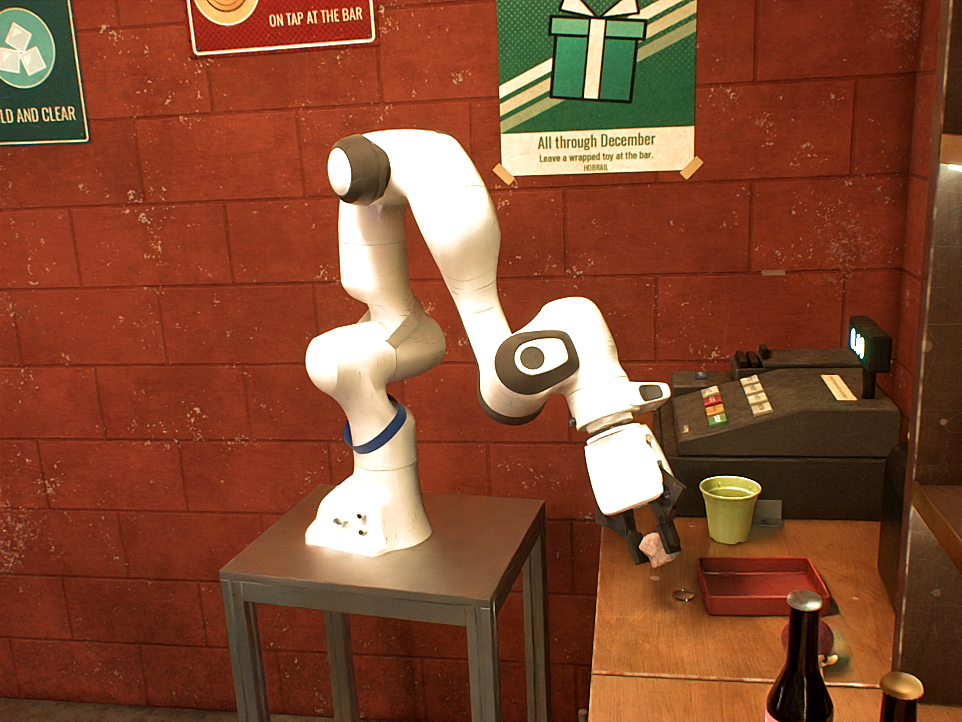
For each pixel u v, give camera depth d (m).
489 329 1.377
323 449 2.412
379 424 1.582
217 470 2.480
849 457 1.541
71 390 2.488
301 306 2.317
